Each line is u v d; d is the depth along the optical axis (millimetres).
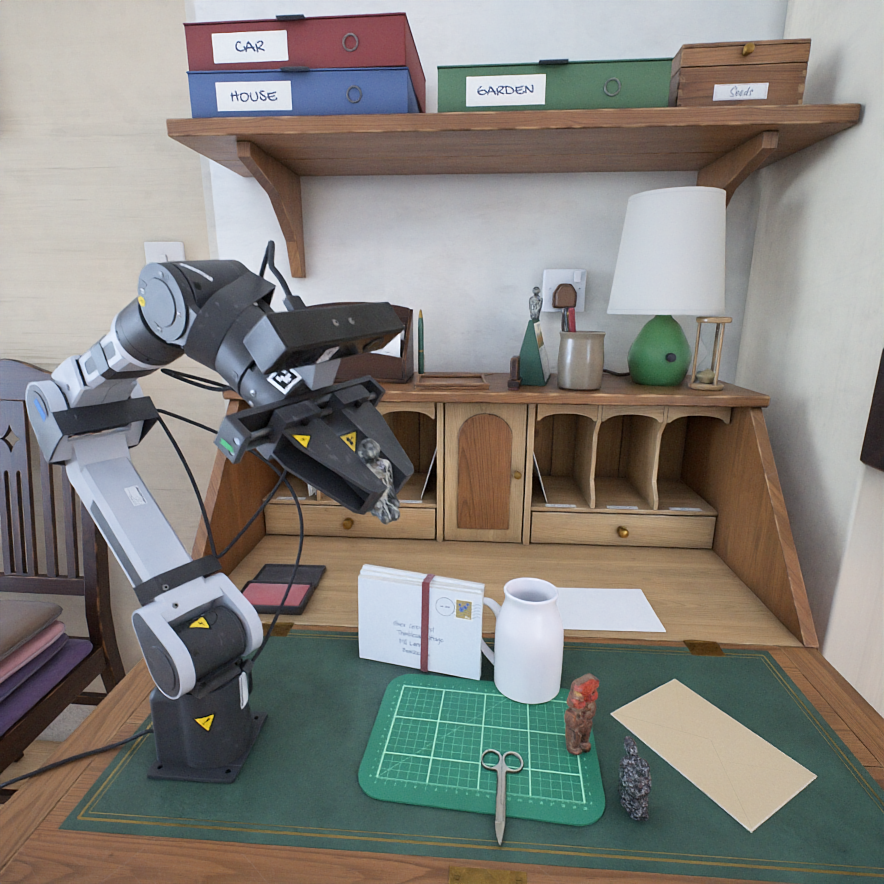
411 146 897
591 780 520
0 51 1094
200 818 484
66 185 1151
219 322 381
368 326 371
